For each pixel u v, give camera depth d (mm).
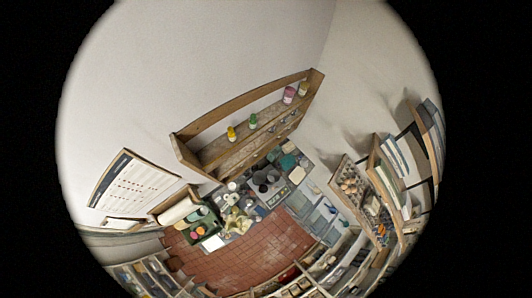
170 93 181
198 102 251
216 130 384
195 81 204
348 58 323
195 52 153
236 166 542
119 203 180
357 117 474
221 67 219
